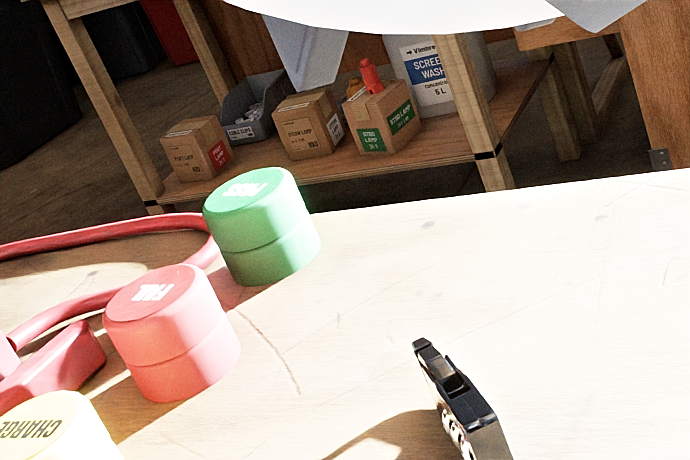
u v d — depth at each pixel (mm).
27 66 4134
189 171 2433
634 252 363
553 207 411
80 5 2220
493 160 2007
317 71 111
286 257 440
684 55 1711
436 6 81
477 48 2170
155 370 383
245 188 448
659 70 1742
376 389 348
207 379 387
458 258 404
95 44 4683
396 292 399
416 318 377
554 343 334
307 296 422
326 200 2731
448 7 81
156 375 384
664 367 305
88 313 485
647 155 2306
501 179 2023
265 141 2510
